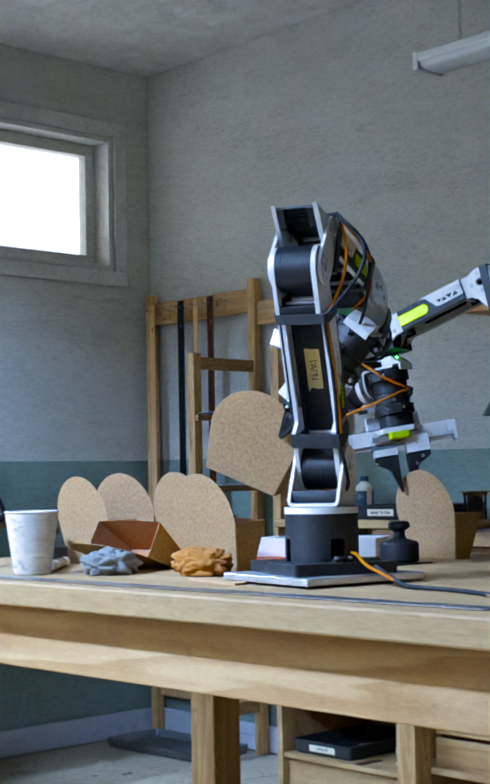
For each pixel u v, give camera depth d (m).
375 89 4.927
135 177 5.816
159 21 5.171
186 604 1.606
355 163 4.991
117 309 5.717
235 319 5.444
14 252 5.496
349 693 1.479
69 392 5.533
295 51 5.228
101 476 5.620
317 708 1.513
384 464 2.244
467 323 4.606
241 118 5.442
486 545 3.706
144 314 5.813
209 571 1.899
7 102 5.385
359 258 1.864
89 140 5.688
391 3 4.880
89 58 5.606
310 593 1.597
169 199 5.757
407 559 2.088
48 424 5.457
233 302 5.394
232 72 5.486
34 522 2.000
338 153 5.054
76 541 2.258
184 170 5.689
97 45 5.441
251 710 5.188
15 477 5.342
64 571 2.080
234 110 5.473
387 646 1.441
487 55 3.875
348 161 5.016
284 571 1.709
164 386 5.756
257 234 5.361
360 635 1.407
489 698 1.345
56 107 5.559
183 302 5.553
